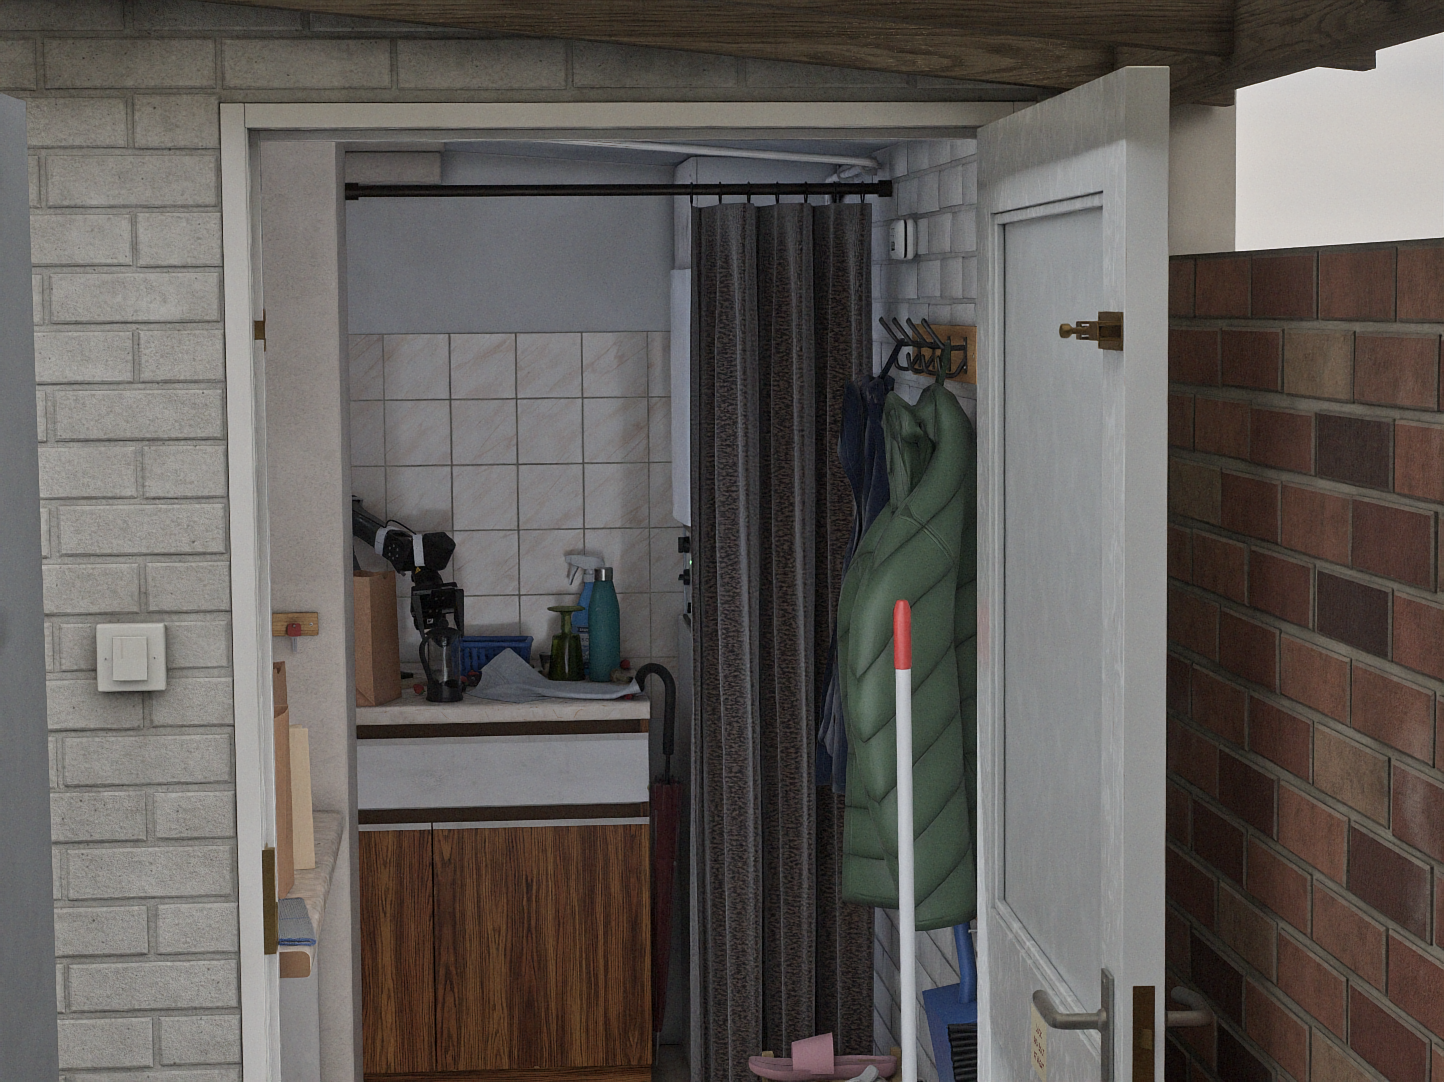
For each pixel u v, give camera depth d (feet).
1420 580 7.804
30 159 11.734
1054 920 10.762
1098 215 9.688
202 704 11.998
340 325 16.137
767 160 19.560
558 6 11.676
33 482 2.352
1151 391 8.983
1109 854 9.323
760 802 17.222
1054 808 10.728
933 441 14.388
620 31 11.708
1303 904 8.958
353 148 20.282
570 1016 19.873
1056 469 10.584
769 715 17.588
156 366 11.858
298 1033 16.121
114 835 12.008
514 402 21.225
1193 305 10.210
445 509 21.247
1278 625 9.236
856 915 17.459
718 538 17.257
